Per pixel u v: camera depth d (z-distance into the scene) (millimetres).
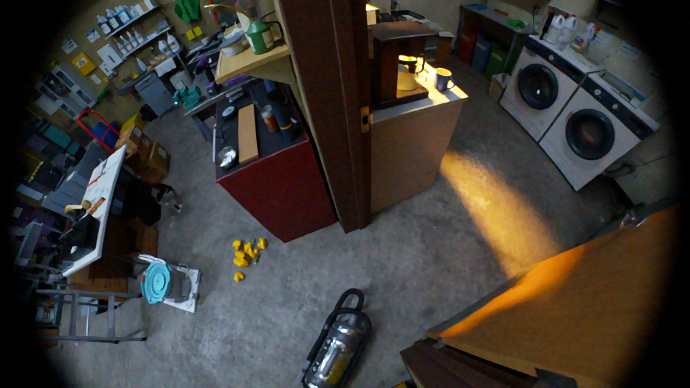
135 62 2168
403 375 1090
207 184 1974
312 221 1487
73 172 1197
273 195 1084
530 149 1805
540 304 537
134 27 1773
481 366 485
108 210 1099
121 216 1897
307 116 800
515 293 863
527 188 1603
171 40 2139
